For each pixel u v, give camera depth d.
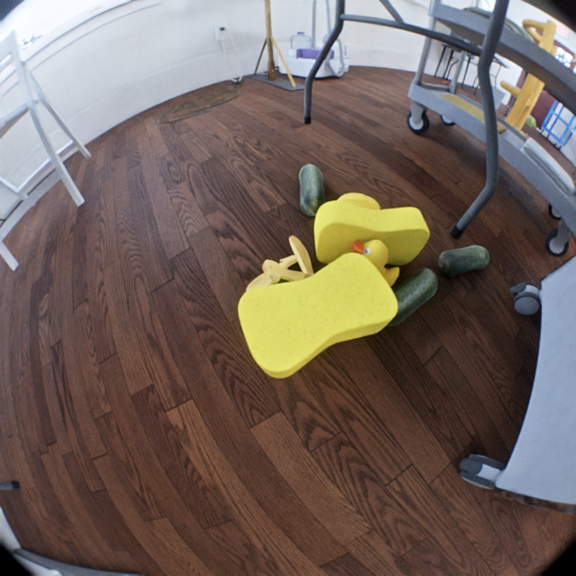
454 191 0.501
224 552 0.172
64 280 0.401
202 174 0.534
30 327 0.340
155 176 0.551
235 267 0.398
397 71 1.397
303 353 0.225
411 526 0.181
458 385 0.287
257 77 1.020
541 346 0.210
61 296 0.380
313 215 0.432
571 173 0.954
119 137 0.769
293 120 0.671
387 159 0.555
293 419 0.285
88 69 0.507
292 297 0.260
